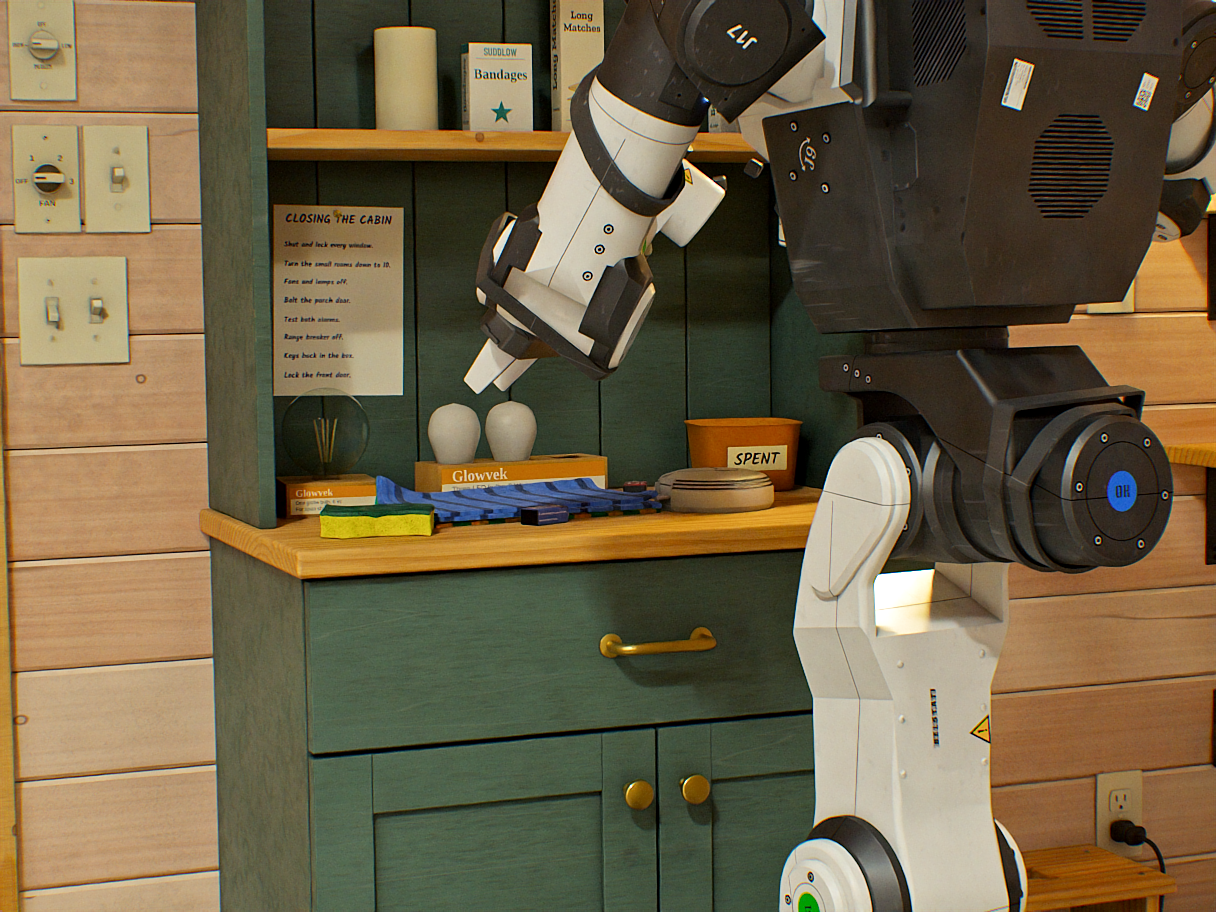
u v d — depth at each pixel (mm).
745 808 2355
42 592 2511
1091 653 3006
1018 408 1729
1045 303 1775
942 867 1902
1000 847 1944
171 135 2528
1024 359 1800
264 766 2363
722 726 2332
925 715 1902
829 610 1902
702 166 2746
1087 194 1768
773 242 2779
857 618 1871
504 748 2248
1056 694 2991
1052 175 1747
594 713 2279
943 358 1789
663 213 2097
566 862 2287
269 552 2249
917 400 1818
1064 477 1699
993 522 1765
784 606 2347
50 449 2508
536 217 1827
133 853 2567
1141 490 1735
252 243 2317
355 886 2202
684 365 2755
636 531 2275
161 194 2528
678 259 2743
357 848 2200
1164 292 3009
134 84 2510
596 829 2296
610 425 2725
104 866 2556
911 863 1887
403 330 2625
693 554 2297
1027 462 1726
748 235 2774
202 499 2568
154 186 2525
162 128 2524
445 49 2621
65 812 2536
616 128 1772
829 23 1774
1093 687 3015
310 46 2564
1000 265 1741
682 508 2447
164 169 2528
